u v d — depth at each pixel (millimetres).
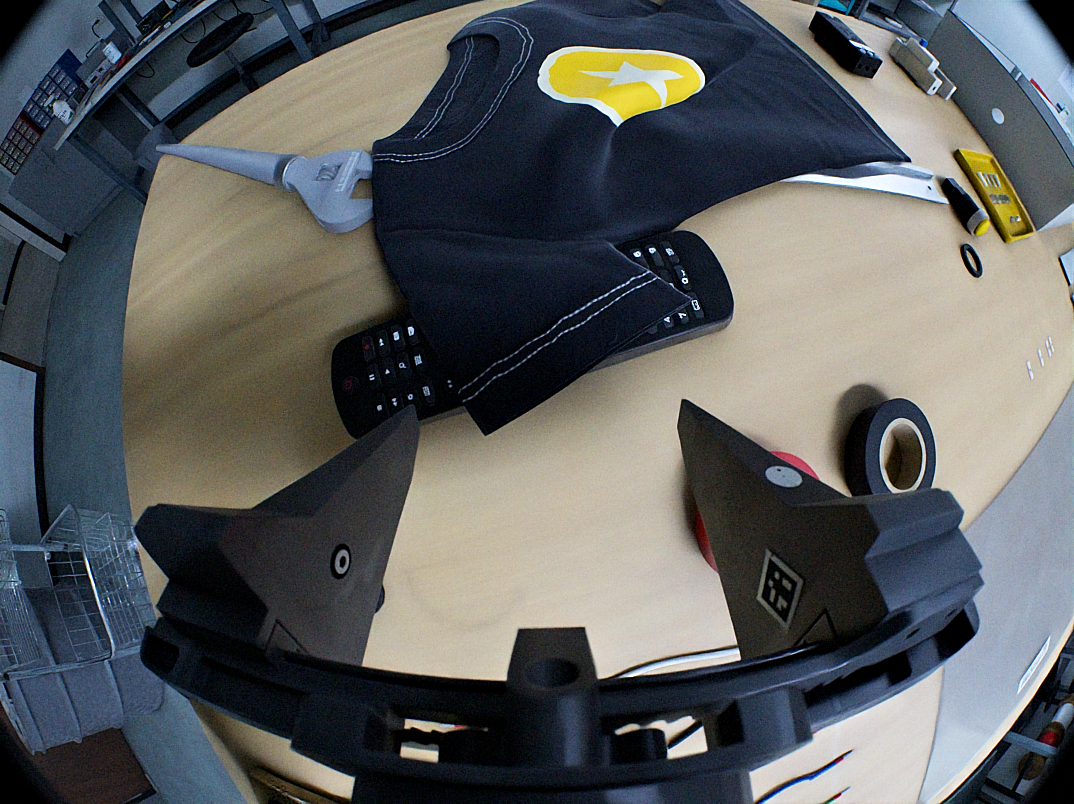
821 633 56
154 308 225
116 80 626
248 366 209
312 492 82
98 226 1422
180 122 1504
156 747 865
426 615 181
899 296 197
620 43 224
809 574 63
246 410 205
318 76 259
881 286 199
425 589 183
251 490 196
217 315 218
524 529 187
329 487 84
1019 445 170
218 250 228
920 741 135
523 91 200
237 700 51
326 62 263
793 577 68
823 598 58
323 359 207
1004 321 188
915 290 197
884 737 143
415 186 216
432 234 208
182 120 1501
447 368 175
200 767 861
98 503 1093
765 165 202
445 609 181
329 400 202
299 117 248
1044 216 177
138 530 50
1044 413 170
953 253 201
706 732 53
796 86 227
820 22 227
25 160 620
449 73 239
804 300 199
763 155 202
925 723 138
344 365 182
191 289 224
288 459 198
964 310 192
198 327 218
